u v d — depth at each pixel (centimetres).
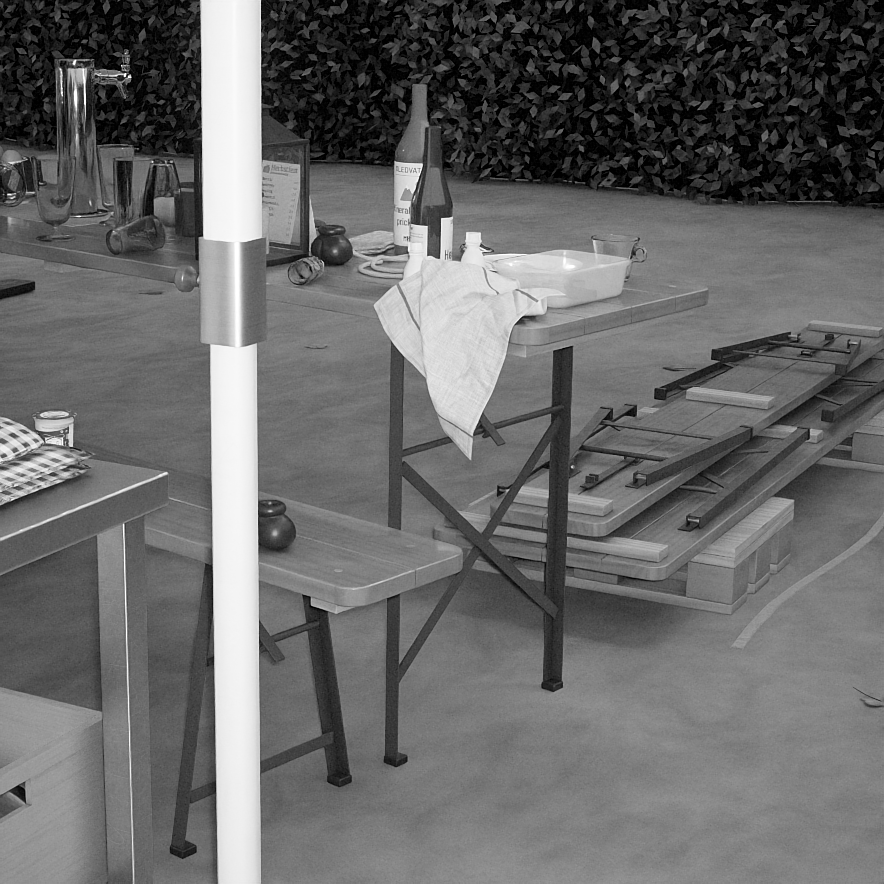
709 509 386.0
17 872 211.3
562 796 300.6
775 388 477.6
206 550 269.9
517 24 1014.6
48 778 214.2
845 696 343.1
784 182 1017.2
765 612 385.9
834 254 853.0
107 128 1213.2
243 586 186.8
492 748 318.3
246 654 188.8
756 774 309.8
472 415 280.1
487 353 278.5
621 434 429.4
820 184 1014.3
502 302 279.9
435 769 309.7
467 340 280.4
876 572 412.5
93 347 625.8
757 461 418.1
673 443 422.4
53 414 297.4
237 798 192.3
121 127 1205.0
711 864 278.9
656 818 293.5
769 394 471.0
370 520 443.3
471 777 307.0
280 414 541.3
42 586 393.6
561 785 304.6
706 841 286.1
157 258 327.9
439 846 283.1
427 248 298.9
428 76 1083.2
